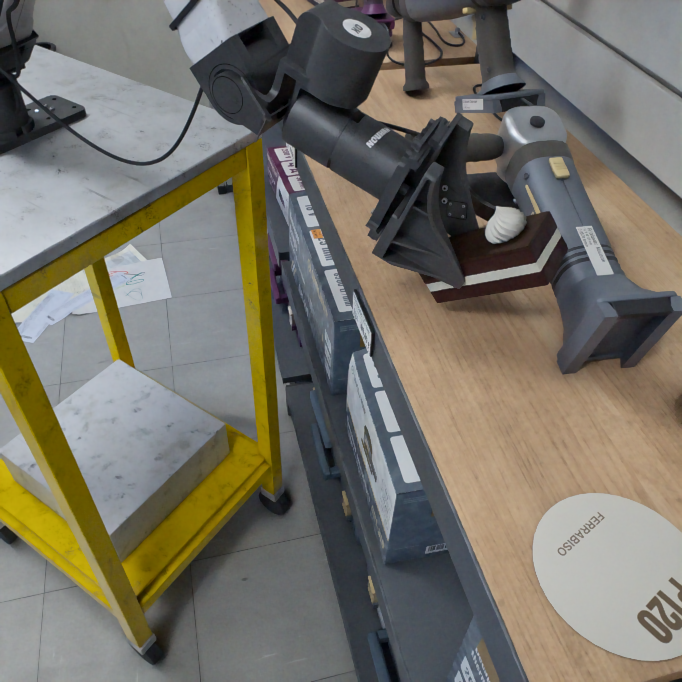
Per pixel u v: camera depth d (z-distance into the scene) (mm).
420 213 539
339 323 954
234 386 1764
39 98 882
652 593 446
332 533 1314
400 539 814
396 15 1005
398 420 599
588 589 447
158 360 1825
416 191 506
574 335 564
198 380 1775
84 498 856
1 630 1282
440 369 595
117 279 2073
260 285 1006
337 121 538
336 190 813
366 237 742
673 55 737
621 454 532
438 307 657
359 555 1282
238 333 1915
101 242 697
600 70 865
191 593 1347
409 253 572
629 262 723
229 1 525
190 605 1329
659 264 722
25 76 932
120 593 1037
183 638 1282
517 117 679
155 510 1181
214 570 1385
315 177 834
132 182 734
